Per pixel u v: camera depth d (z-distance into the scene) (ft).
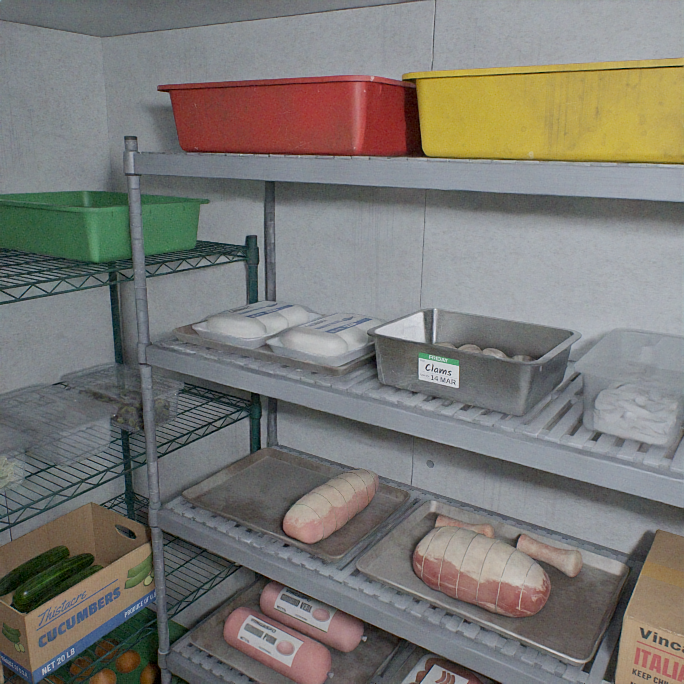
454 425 3.473
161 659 5.452
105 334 7.100
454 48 4.613
